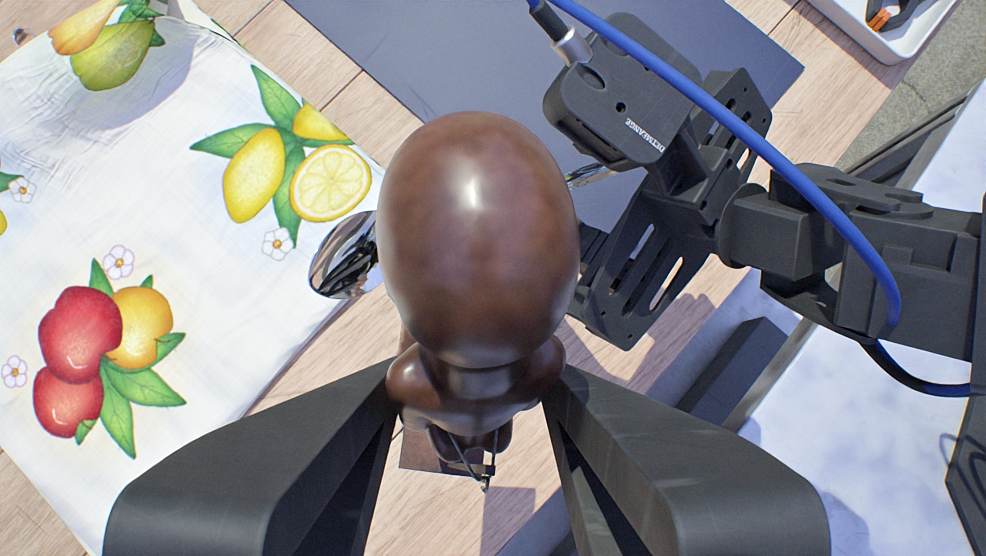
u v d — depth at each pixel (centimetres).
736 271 47.8
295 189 48.9
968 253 18.6
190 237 48.5
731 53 50.7
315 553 10.2
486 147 7.3
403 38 51.4
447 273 7.0
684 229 29.0
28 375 46.5
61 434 45.6
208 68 50.0
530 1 20.8
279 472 7.7
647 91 22.9
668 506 7.0
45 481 45.0
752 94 31.0
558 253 7.3
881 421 44.3
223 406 45.9
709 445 8.7
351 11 52.0
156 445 45.4
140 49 46.4
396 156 8.0
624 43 16.3
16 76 45.4
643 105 22.9
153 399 46.0
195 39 49.5
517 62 50.8
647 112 22.9
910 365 44.9
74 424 45.8
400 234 7.4
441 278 7.1
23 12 53.4
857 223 21.3
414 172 7.4
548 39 51.2
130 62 46.7
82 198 49.1
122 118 49.4
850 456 43.9
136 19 44.6
